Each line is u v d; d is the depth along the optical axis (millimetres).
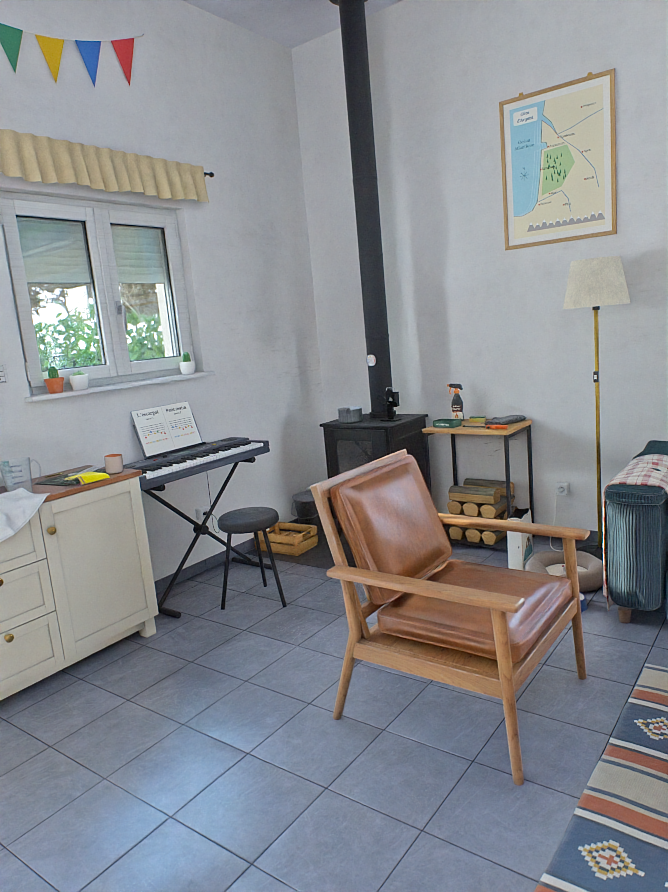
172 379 3630
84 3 3197
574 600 2373
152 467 3291
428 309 4206
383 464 2544
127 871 1740
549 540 3944
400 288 4297
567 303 3374
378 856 1715
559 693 2368
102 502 2877
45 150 2971
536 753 2059
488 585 2298
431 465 4421
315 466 4814
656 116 3249
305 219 4621
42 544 2650
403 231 4203
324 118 4388
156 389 3630
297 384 4614
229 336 4065
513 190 3728
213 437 3987
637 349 3512
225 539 4099
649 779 1896
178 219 3783
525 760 2031
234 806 1946
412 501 2477
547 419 3882
